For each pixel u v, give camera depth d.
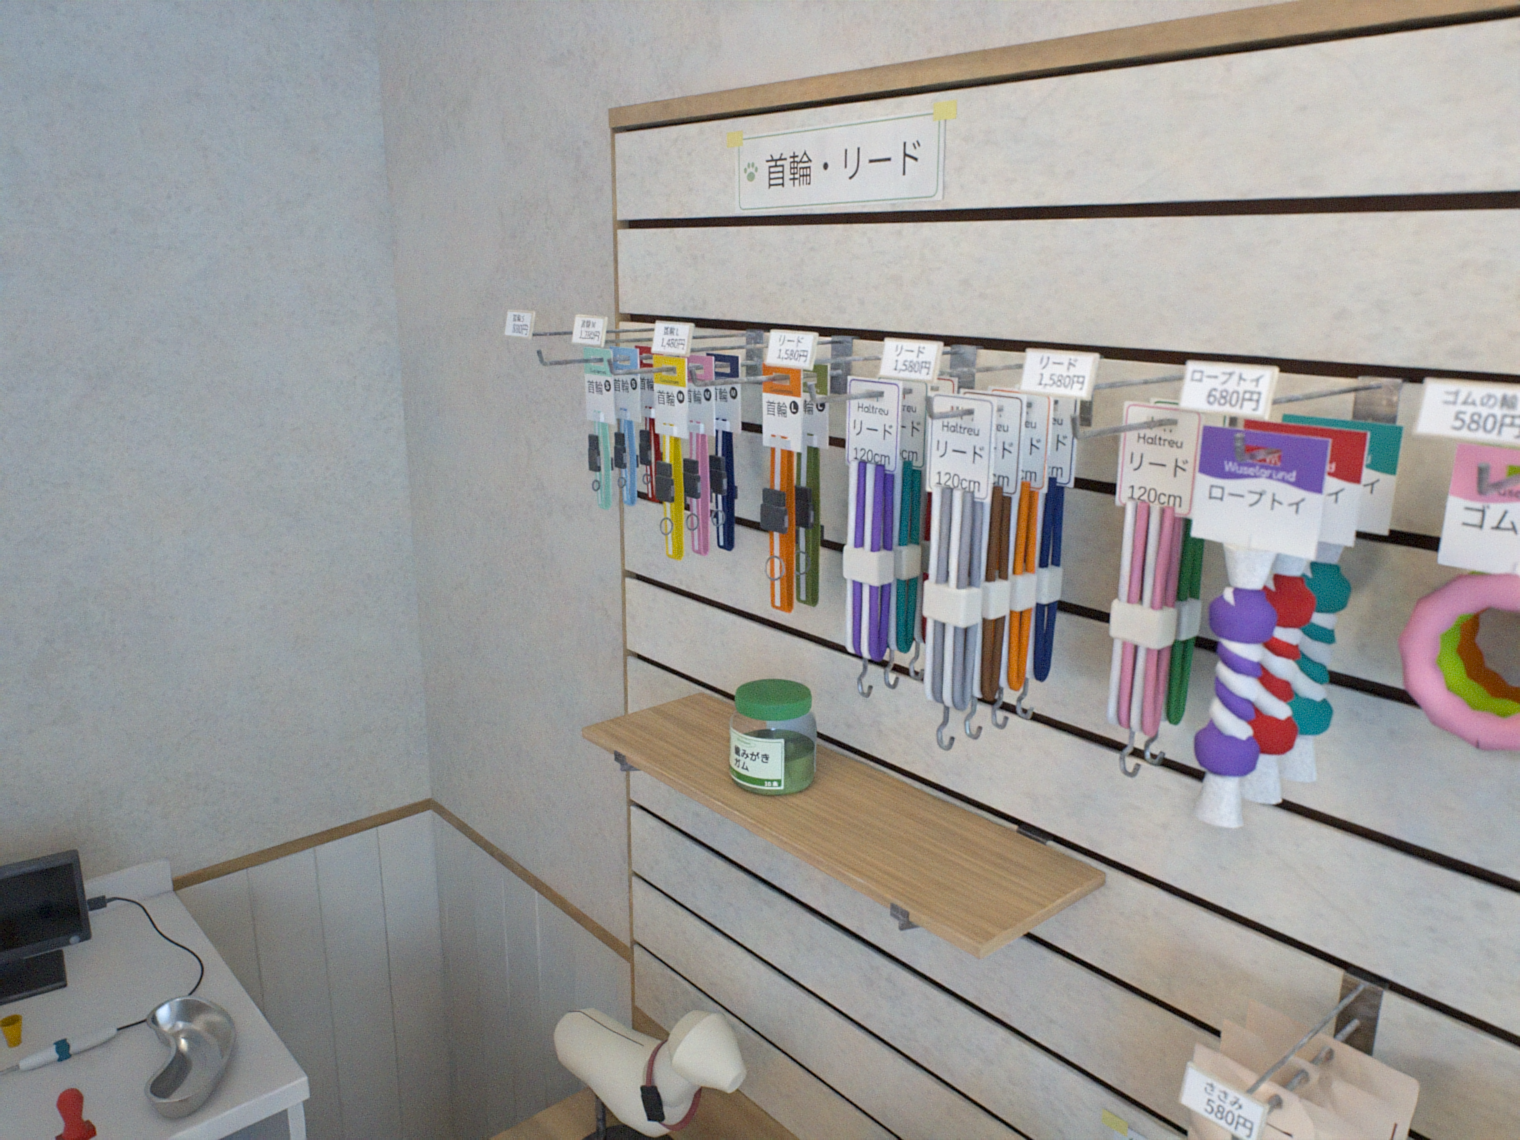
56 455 1.525
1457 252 0.670
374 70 1.694
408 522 1.871
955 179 0.928
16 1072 1.339
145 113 1.514
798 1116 1.301
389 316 1.782
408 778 1.964
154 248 1.552
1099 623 0.895
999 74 0.872
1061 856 0.947
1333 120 0.708
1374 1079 0.742
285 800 1.828
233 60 1.569
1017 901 0.880
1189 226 0.788
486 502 1.668
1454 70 0.656
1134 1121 0.948
